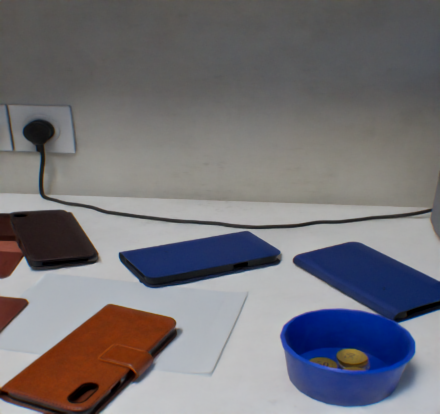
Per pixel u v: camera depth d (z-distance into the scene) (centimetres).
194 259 74.1
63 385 52.4
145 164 96.3
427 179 93.9
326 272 72.0
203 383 55.4
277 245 81.8
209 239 79.7
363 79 87.4
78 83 90.9
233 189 97.2
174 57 87.9
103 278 73.1
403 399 53.5
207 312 66.0
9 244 81.2
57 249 76.1
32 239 77.8
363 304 68.1
